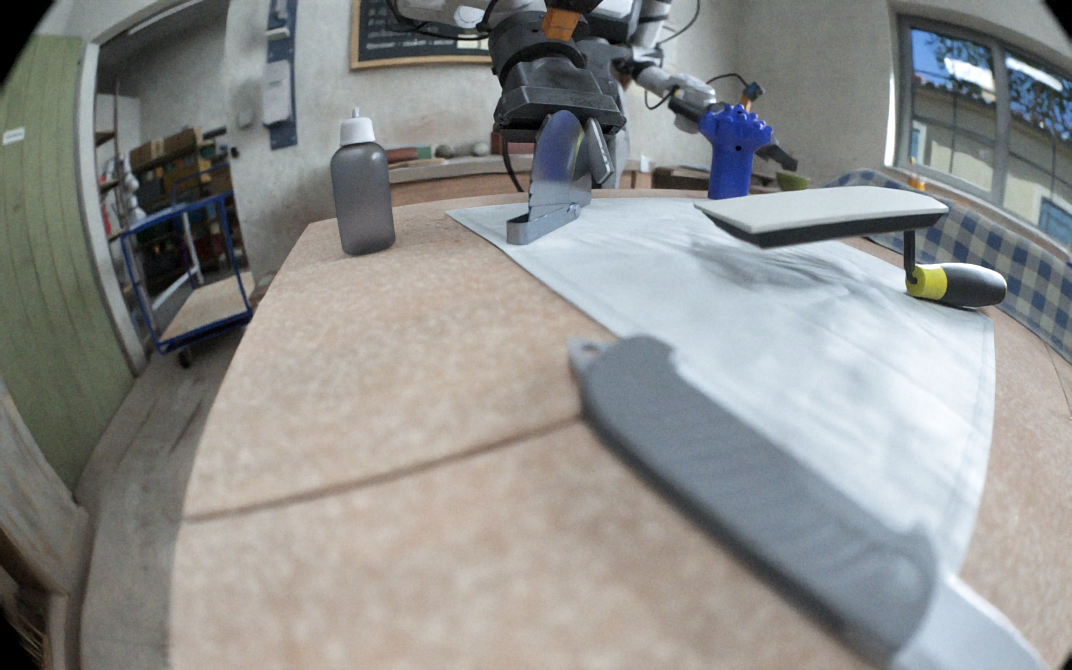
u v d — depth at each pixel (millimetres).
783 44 1689
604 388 86
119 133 2097
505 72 297
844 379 100
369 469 74
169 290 1927
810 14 1370
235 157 1188
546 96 268
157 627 382
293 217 1485
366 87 1337
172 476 838
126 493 697
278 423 83
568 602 51
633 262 190
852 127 1563
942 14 571
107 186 987
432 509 66
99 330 949
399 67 1353
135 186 1640
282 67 988
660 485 68
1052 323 141
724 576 53
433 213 318
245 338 122
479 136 1718
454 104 1573
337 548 56
